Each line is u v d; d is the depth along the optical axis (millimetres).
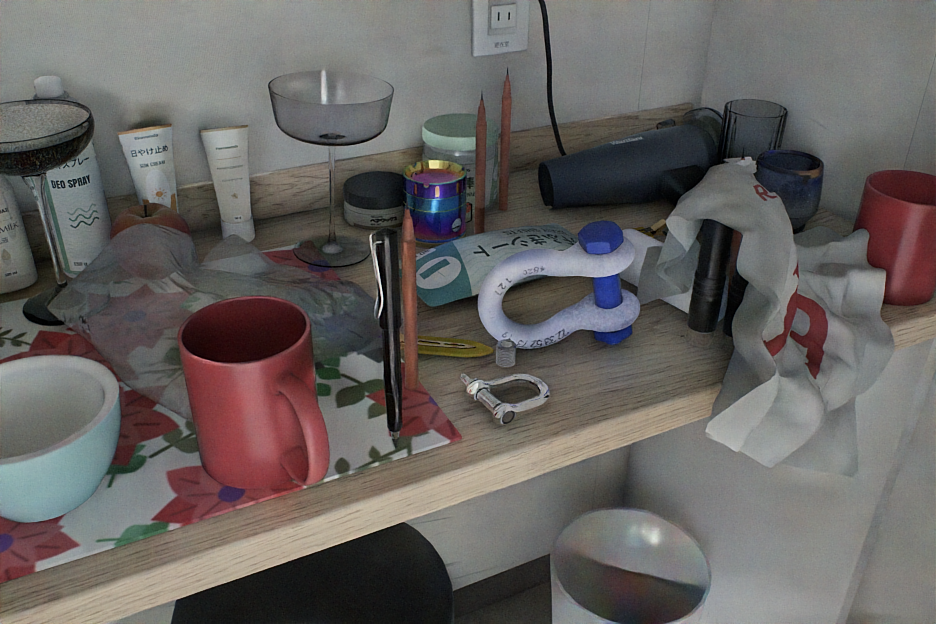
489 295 659
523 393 649
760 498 1123
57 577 493
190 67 811
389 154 937
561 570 1229
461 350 689
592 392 651
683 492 1278
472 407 634
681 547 1209
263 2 814
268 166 892
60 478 493
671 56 1061
